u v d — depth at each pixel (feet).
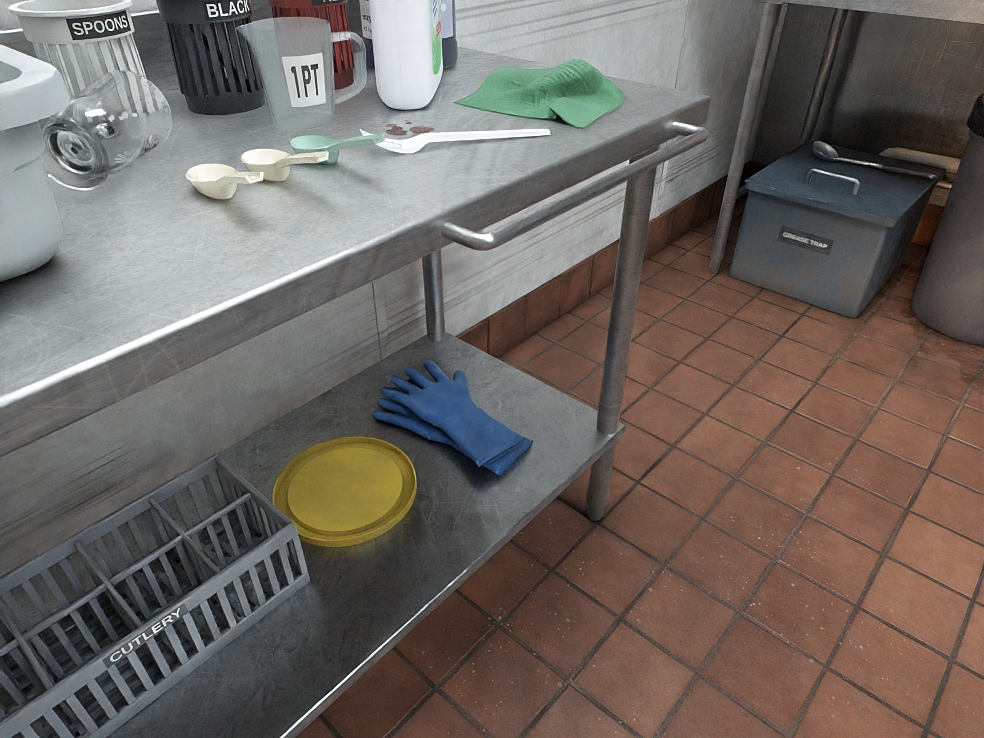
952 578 4.301
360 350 4.846
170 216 1.980
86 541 3.030
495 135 2.521
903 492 4.895
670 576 4.312
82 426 3.508
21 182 1.547
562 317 6.805
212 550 3.418
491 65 3.510
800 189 6.650
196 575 3.232
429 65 2.749
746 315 6.838
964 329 6.380
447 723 3.569
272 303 1.678
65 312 1.551
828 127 8.248
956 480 4.991
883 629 4.012
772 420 5.534
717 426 5.474
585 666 3.825
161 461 3.957
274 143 2.508
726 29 7.058
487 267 5.590
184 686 2.873
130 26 2.428
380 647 3.020
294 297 1.723
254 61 2.793
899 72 7.514
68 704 2.732
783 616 4.081
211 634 3.025
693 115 2.977
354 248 1.820
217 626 2.932
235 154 2.411
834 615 4.087
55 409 1.378
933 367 6.125
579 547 4.496
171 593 3.232
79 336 1.471
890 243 6.530
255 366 4.196
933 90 7.380
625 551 4.470
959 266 6.191
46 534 3.598
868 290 6.665
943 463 5.134
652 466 5.107
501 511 3.658
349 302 4.578
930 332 6.589
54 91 1.486
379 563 3.383
